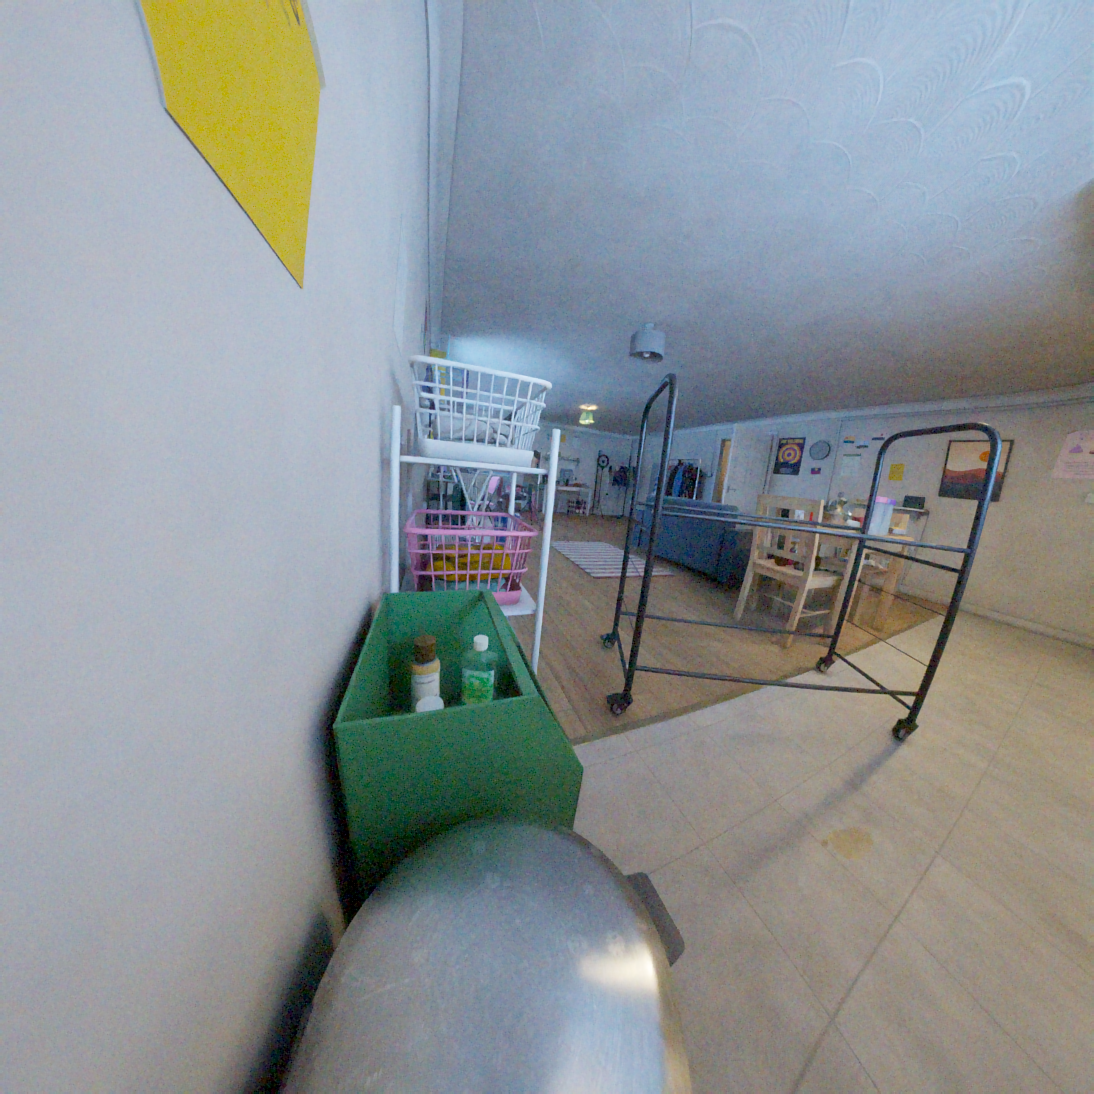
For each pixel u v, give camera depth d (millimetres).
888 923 497
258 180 151
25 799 71
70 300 76
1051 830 679
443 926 210
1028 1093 380
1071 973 474
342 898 339
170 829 114
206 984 127
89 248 80
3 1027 74
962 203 951
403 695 663
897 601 2785
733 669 1460
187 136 105
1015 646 1843
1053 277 1178
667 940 226
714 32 664
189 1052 121
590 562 3249
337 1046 153
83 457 84
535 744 378
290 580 251
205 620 147
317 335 277
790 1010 400
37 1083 81
